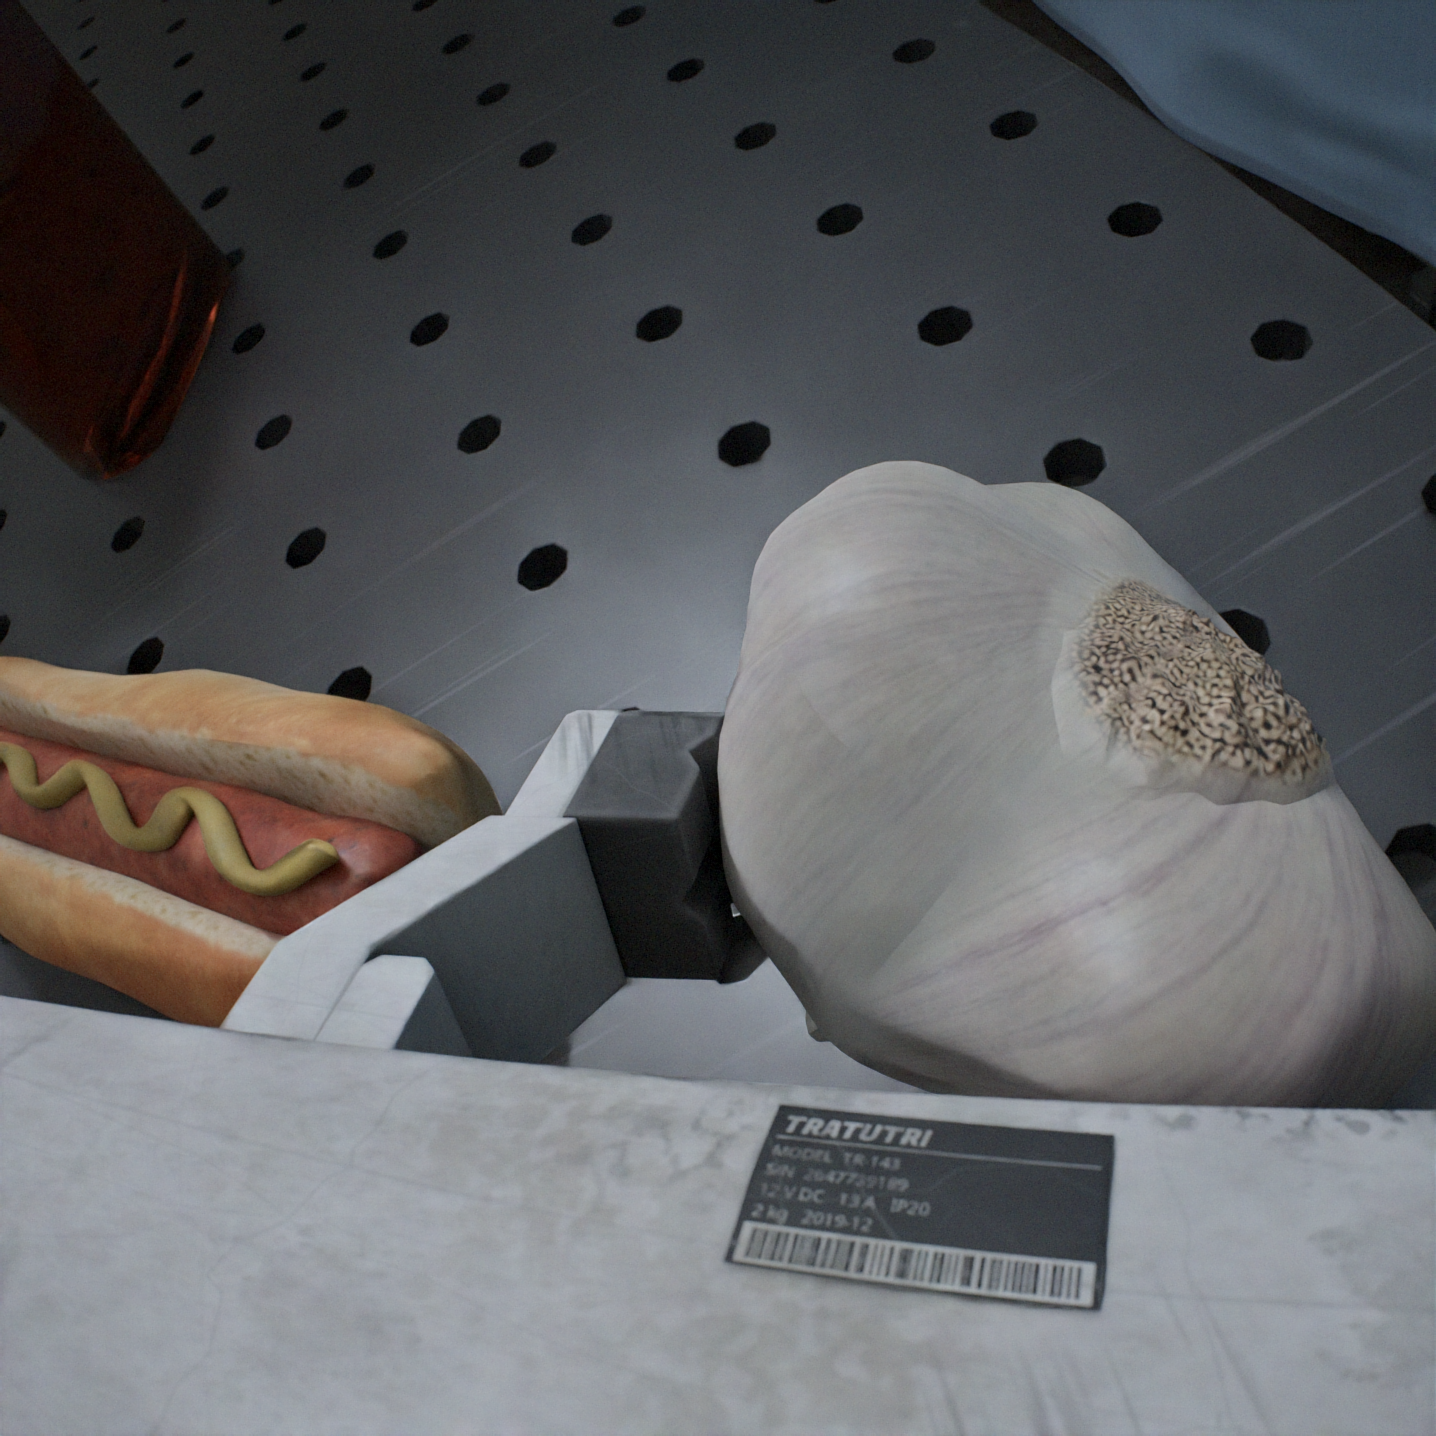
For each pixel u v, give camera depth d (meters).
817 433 0.258
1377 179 0.231
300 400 0.318
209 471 0.316
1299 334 0.239
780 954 0.099
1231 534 0.219
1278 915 0.082
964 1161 0.053
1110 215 0.266
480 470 0.283
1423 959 0.088
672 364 0.281
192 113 0.441
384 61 0.407
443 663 0.258
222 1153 0.058
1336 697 0.199
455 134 0.363
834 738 0.087
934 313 0.267
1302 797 0.088
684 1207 0.053
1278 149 0.248
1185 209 0.260
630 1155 0.055
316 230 0.360
